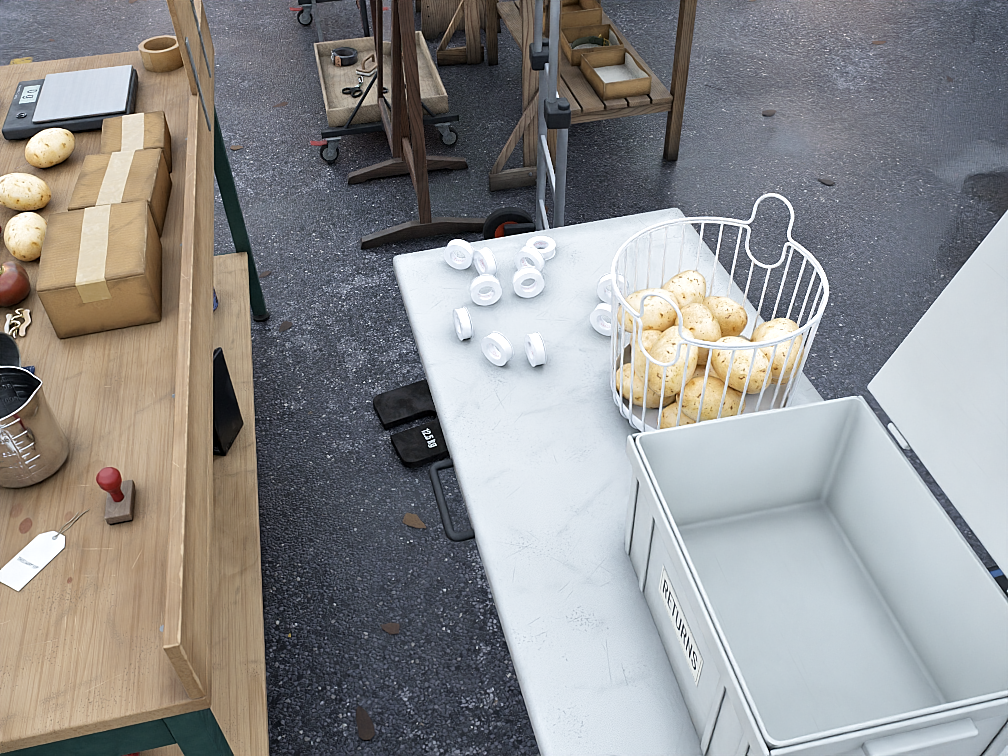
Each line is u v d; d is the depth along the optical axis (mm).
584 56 3383
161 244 1613
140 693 996
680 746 1039
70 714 980
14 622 1065
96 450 1263
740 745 890
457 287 1677
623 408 1382
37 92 2015
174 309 1489
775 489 1243
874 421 1118
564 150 2291
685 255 1732
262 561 2138
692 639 1001
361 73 3705
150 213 1562
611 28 3554
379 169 3348
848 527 1225
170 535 1015
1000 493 953
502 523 1278
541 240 1750
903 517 1088
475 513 1293
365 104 3522
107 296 1408
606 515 1283
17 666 1023
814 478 1244
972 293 1016
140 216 1512
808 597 1171
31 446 1173
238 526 1889
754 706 852
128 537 1152
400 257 1750
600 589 1195
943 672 1056
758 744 834
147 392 1346
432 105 3449
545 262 1727
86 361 1400
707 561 1215
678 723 1059
